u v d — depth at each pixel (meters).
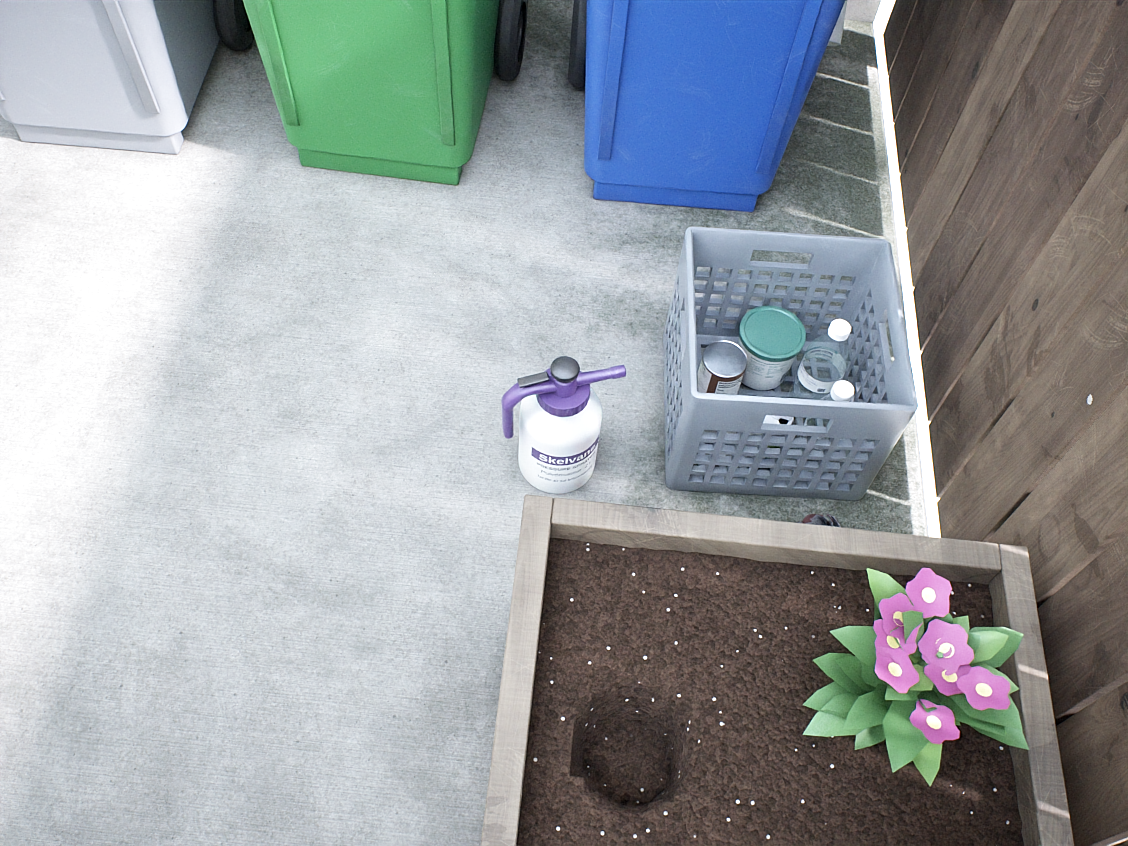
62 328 1.848
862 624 1.218
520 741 1.086
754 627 1.210
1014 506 1.406
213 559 1.627
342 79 1.856
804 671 1.182
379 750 1.483
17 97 1.966
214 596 1.595
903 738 1.023
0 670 1.518
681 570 1.242
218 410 1.772
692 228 1.665
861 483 1.683
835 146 2.185
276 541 1.648
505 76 2.175
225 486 1.696
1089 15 1.325
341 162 2.058
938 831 1.096
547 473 1.658
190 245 1.962
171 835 1.410
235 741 1.481
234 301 1.897
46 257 1.931
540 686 1.158
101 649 1.542
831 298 1.791
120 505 1.669
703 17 1.666
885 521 1.717
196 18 2.031
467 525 1.678
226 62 2.238
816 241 1.673
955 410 1.651
